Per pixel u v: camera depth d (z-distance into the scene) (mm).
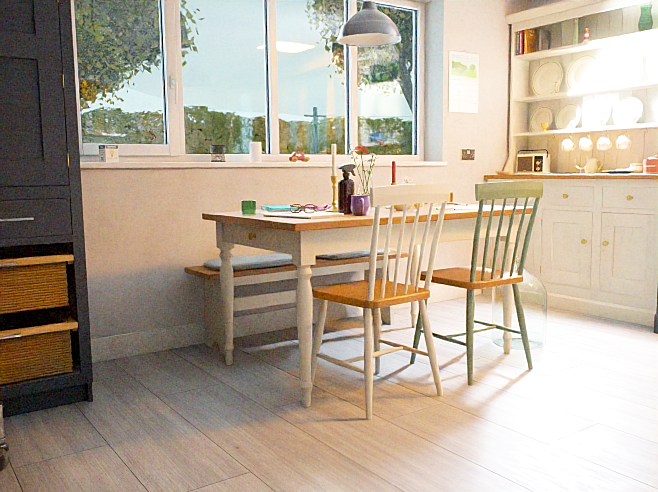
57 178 2462
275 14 3819
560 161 4680
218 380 2886
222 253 3040
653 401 2556
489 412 2463
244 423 2387
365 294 2528
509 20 4701
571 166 4609
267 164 3646
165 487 1908
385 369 3014
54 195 2462
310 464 2045
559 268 4287
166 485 1920
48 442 2240
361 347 3395
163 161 3502
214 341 3388
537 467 2004
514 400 2587
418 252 3751
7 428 2369
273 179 3700
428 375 2917
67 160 2474
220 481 1942
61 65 2435
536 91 4746
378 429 2315
